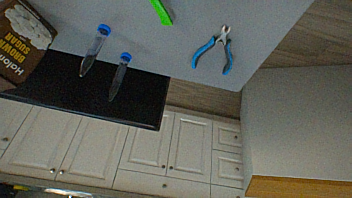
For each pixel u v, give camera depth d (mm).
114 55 431
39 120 1561
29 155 1421
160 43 388
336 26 1091
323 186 1006
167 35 369
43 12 357
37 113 1586
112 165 1508
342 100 1174
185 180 1570
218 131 1871
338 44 1186
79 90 506
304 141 1084
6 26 304
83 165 1465
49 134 1524
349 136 1054
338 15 1038
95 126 1635
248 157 1245
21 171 1359
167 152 1655
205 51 374
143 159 1583
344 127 1085
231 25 337
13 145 1430
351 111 1127
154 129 529
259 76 1389
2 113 1527
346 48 1203
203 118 1907
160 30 362
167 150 1664
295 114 1181
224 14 321
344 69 1290
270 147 1100
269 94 1292
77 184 1397
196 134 1802
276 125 1165
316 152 1041
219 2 305
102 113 500
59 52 532
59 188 1357
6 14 306
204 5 312
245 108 1409
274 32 339
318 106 1181
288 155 1059
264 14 313
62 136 1543
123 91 536
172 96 1866
